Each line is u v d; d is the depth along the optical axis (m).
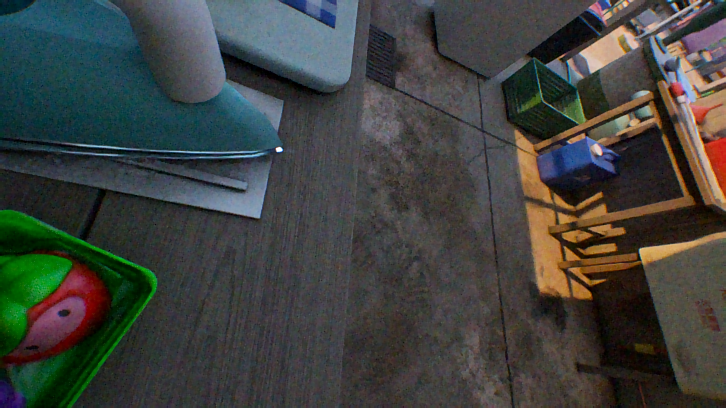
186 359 0.193
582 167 1.854
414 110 1.615
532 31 1.754
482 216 1.631
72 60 0.144
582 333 1.767
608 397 1.705
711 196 1.318
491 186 1.757
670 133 1.515
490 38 1.795
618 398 1.732
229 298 0.215
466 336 1.322
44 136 0.170
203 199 0.223
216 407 0.193
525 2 1.582
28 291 0.128
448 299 1.334
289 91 0.295
